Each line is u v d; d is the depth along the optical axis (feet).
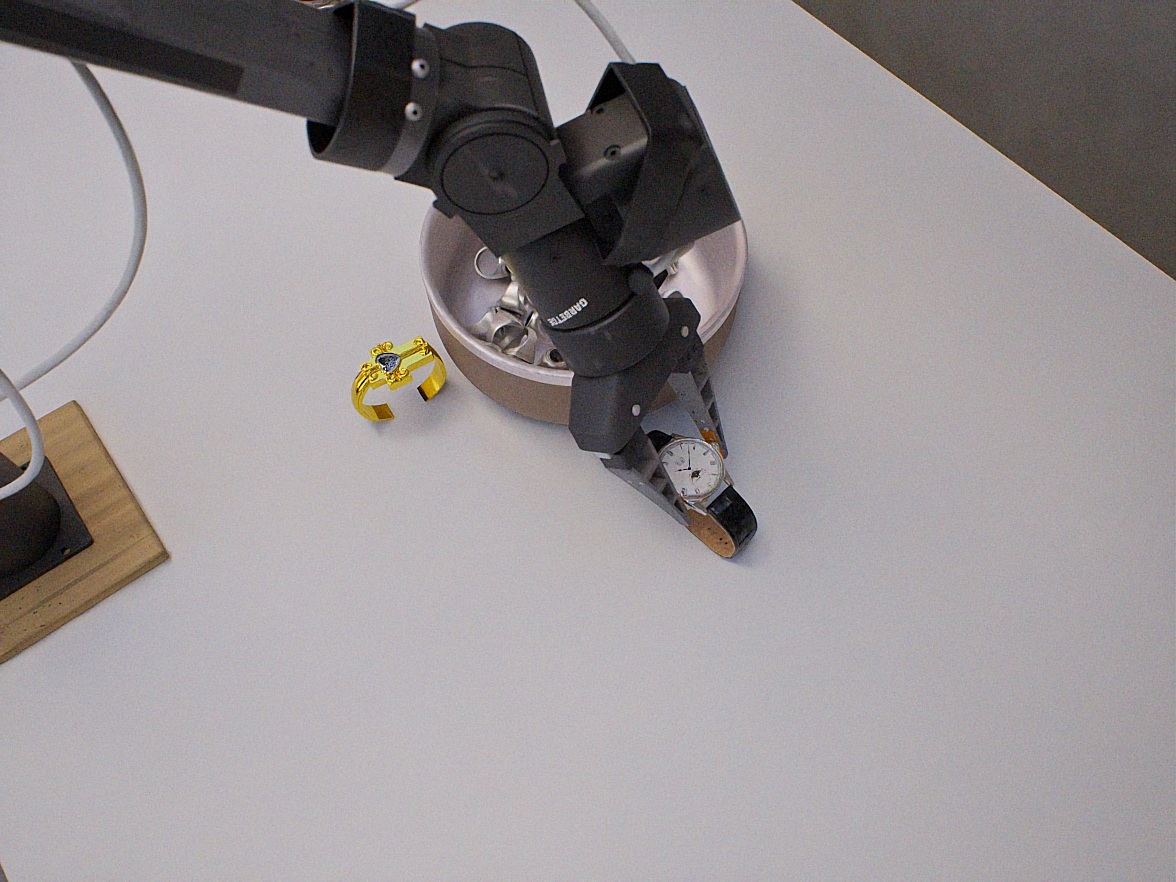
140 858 1.625
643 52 2.630
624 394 1.523
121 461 2.007
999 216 2.328
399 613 1.839
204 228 2.325
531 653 1.798
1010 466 1.988
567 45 2.647
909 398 2.071
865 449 2.010
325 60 1.047
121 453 2.016
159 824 1.652
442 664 1.789
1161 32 2.642
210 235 2.313
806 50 2.631
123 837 1.642
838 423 2.042
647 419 2.049
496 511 1.944
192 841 1.638
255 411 2.066
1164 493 1.954
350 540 1.915
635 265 1.444
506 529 1.924
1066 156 3.120
